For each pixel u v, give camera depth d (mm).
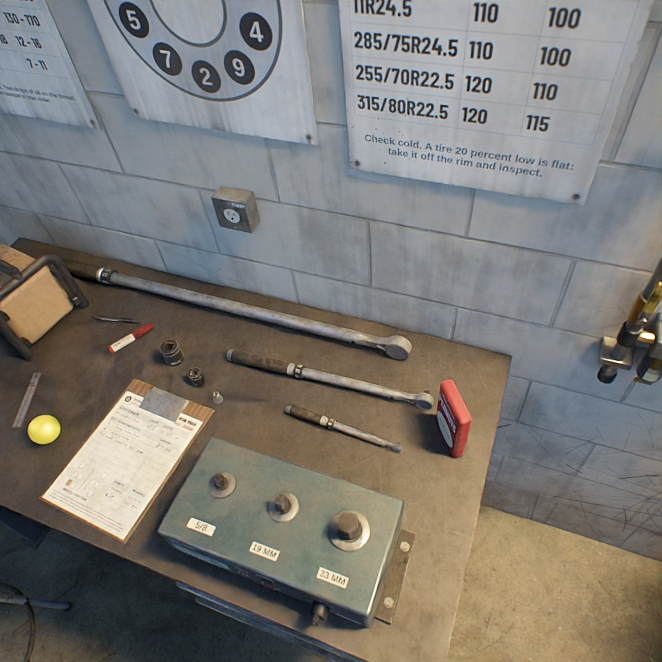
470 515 1036
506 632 1690
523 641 1672
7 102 1234
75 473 1149
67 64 1084
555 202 928
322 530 935
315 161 1048
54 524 1086
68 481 1138
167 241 1425
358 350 1303
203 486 1002
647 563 1784
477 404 1186
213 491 988
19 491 1137
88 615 1813
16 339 1296
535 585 1768
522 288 1102
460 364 1255
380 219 1100
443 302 1218
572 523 1805
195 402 1244
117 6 943
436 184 987
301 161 1060
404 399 1187
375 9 791
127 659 1722
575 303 1081
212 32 915
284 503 934
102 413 1244
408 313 1291
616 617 1694
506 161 898
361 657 902
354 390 1232
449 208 1017
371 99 902
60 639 1773
